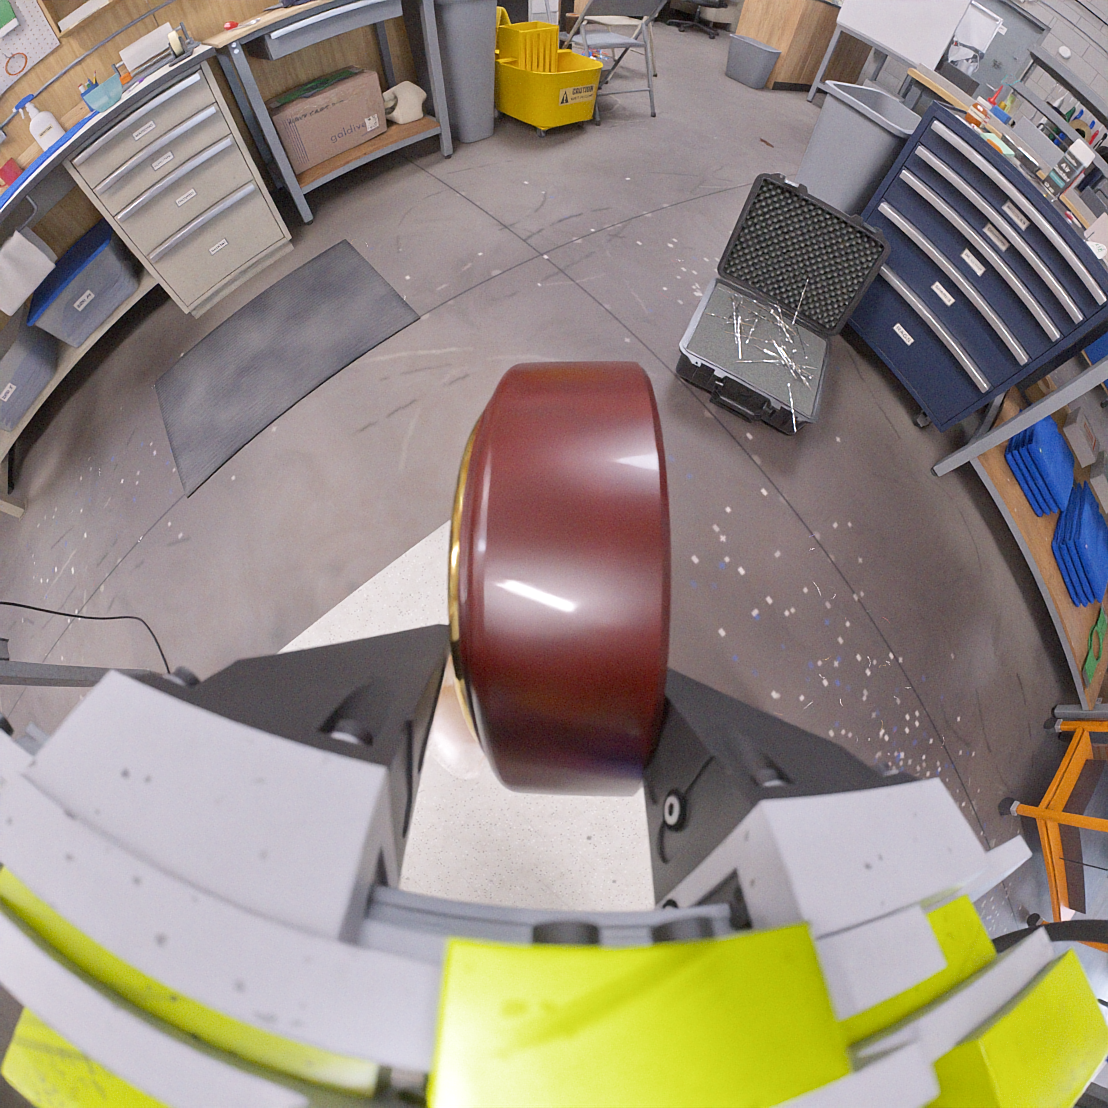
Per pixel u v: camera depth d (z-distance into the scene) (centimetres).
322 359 116.5
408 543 105.1
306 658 6.8
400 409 113.6
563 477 8.2
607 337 120.9
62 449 109.7
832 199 90.1
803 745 6.9
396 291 124.2
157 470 108.1
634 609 7.7
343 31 68.2
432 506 107.4
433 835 24.1
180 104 52.6
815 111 192.1
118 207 64.1
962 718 96.6
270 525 105.1
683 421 115.0
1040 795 87.5
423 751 8.1
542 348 119.2
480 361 117.7
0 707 82.0
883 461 115.4
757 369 103.7
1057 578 85.7
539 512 8.1
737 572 105.7
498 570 8.0
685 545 106.9
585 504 8.0
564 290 125.1
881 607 104.5
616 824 24.7
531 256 128.8
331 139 112.5
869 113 58.0
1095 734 74.2
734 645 101.5
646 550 7.8
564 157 146.8
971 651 101.7
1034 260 46.5
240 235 107.3
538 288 125.0
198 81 50.1
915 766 93.4
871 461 115.2
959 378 88.4
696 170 148.7
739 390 106.5
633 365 10.6
